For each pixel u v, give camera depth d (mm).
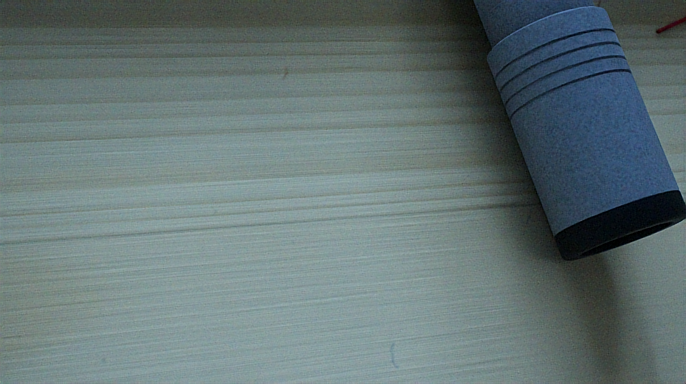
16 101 161
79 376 152
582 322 186
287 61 180
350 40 186
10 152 158
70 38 168
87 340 154
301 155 176
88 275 157
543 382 179
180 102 171
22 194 157
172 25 175
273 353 164
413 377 171
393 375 170
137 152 166
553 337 183
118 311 157
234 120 173
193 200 167
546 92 177
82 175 161
